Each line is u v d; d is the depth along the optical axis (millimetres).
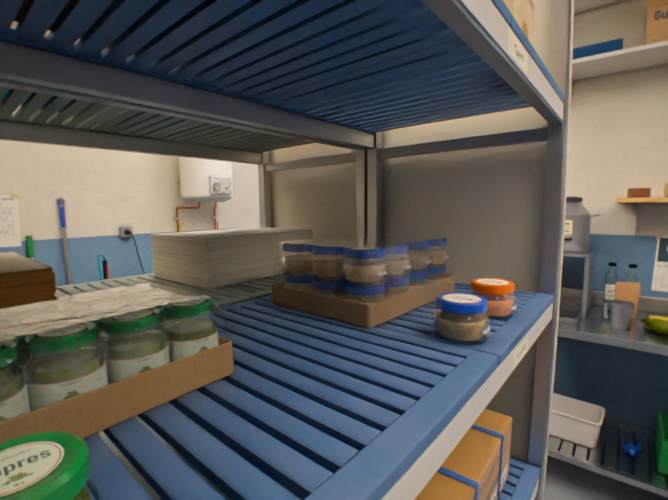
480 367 377
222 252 796
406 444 255
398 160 920
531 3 546
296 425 280
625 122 1912
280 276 910
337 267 567
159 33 379
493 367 393
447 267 863
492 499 612
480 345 439
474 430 654
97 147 837
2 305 462
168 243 861
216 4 328
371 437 264
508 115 743
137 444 256
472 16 289
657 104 1817
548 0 675
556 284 686
